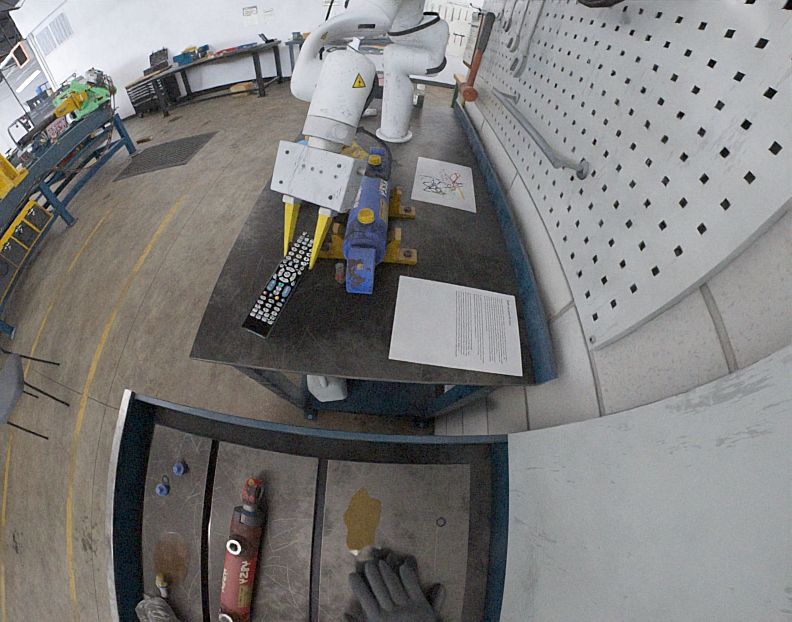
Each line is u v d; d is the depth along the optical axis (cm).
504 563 32.0
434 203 60.0
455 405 74.9
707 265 13.1
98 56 180.1
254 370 52.1
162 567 25.2
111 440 98.1
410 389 109.2
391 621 23.9
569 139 32.3
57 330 121.6
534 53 34.8
